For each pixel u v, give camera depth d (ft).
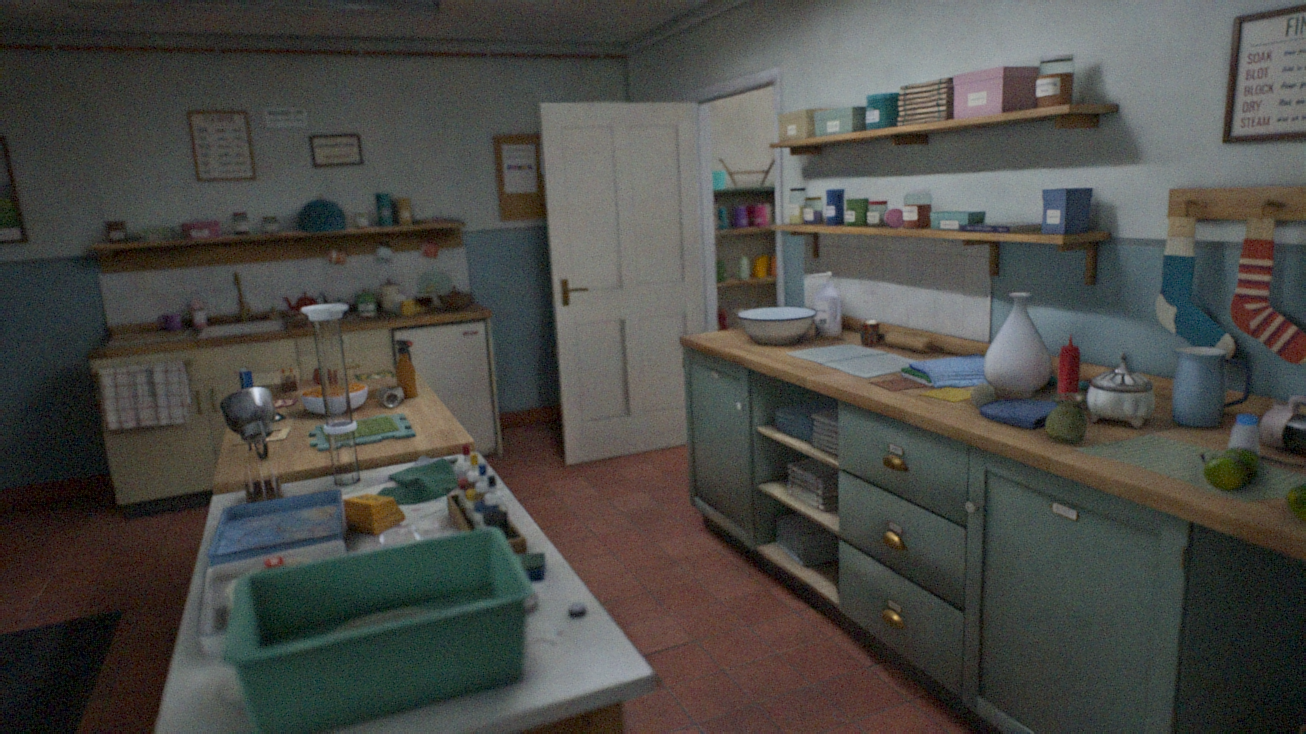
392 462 7.888
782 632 9.659
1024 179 8.919
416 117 16.721
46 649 10.070
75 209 14.699
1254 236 6.666
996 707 7.278
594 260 15.440
